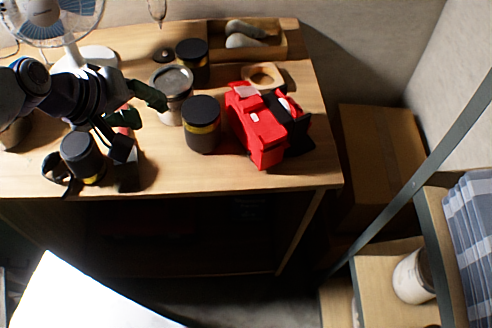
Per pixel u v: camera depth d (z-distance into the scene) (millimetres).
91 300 659
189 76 682
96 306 653
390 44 1076
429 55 1070
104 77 374
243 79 810
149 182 672
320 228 1274
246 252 1388
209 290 1397
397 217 1073
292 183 680
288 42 909
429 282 707
